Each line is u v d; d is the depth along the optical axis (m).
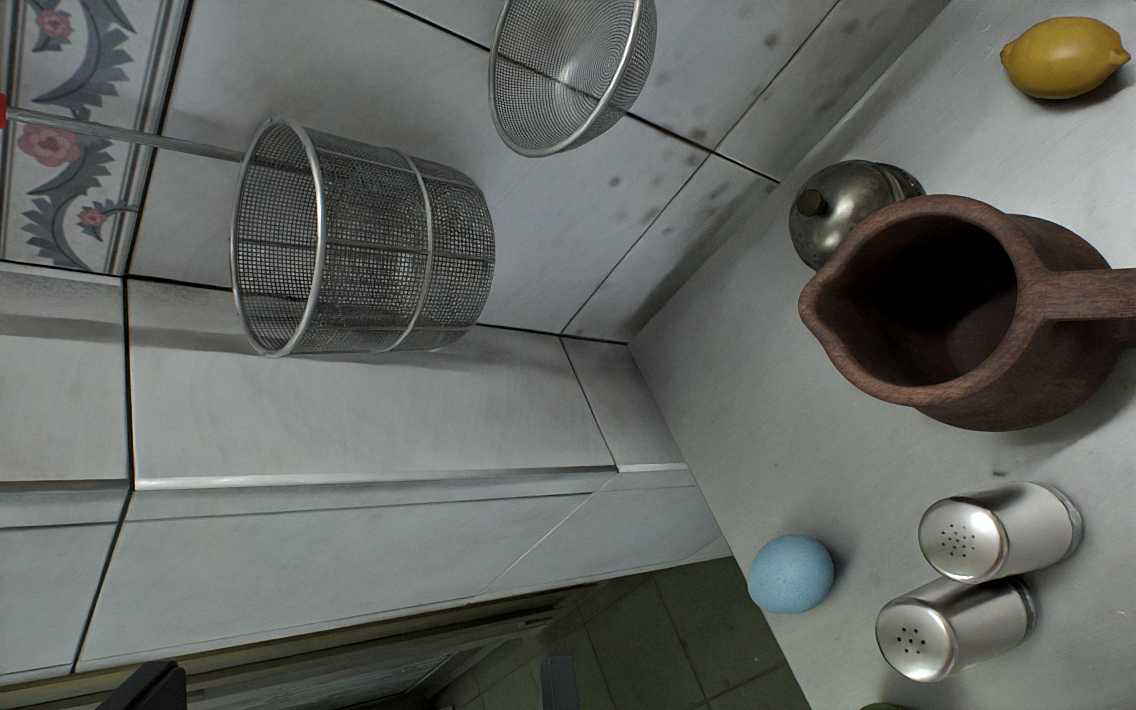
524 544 0.722
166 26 0.353
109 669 1.087
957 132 0.490
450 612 1.499
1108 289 0.281
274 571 0.549
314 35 0.388
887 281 0.407
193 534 0.454
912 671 0.366
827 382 0.555
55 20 0.333
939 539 0.359
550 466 0.597
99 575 0.454
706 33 0.483
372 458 0.496
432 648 1.704
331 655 1.444
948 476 0.479
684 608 1.571
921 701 0.482
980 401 0.338
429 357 0.596
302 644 1.315
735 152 0.597
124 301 0.463
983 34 0.481
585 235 0.614
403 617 1.428
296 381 0.500
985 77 0.478
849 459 0.536
